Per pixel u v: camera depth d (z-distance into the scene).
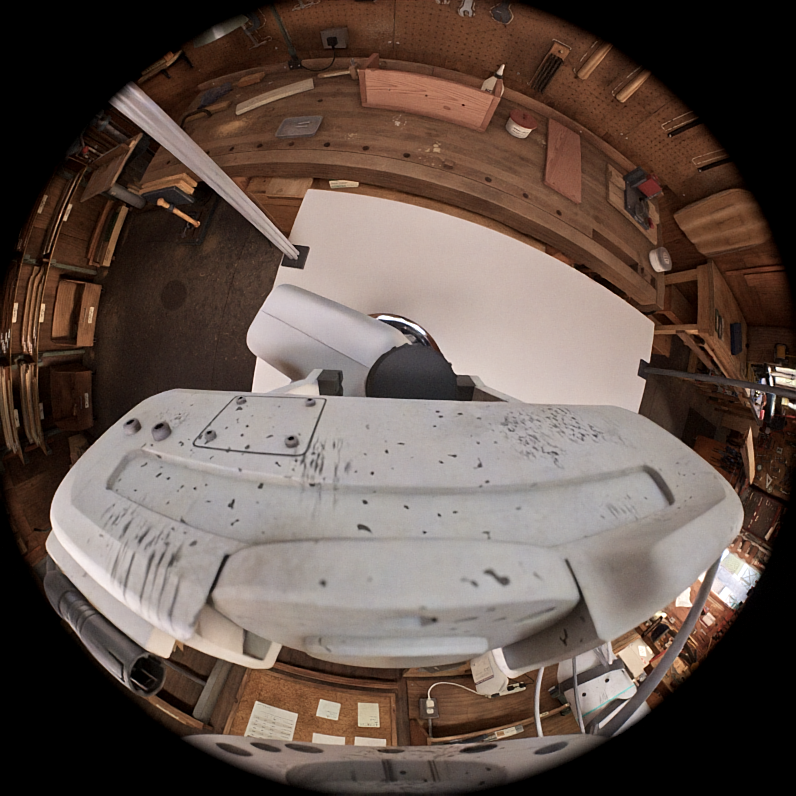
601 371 0.604
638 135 0.309
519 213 0.541
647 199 0.466
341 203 0.519
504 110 0.467
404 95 0.402
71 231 0.687
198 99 0.376
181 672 0.371
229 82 0.366
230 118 0.434
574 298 0.570
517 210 0.539
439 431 0.062
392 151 0.503
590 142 0.475
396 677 0.822
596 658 0.158
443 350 0.583
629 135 0.338
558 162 0.490
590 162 0.498
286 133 0.471
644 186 0.423
